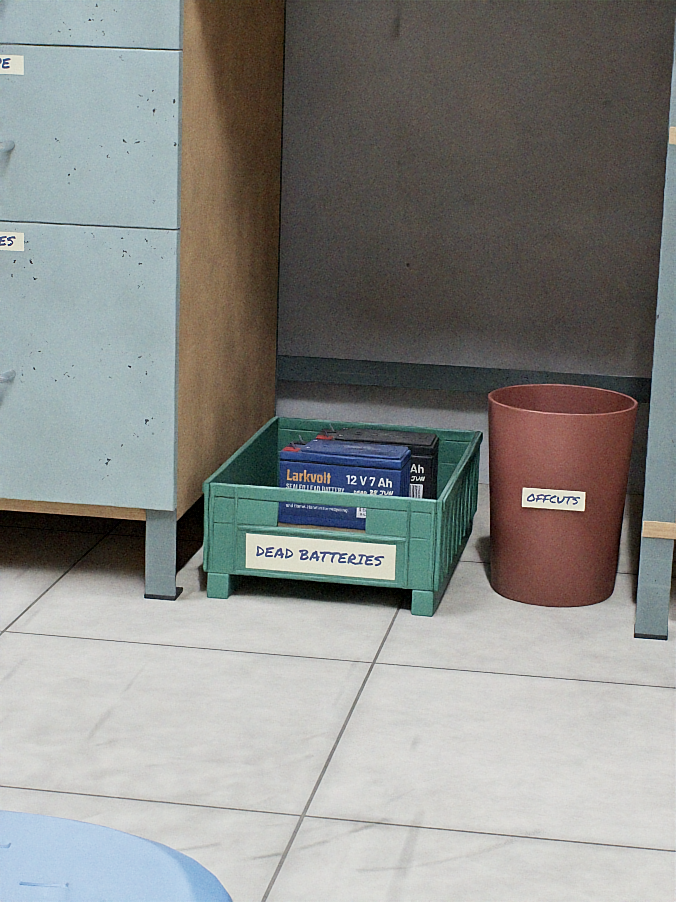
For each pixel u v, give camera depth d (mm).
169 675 1998
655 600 2148
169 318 2151
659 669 2063
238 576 2295
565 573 2247
